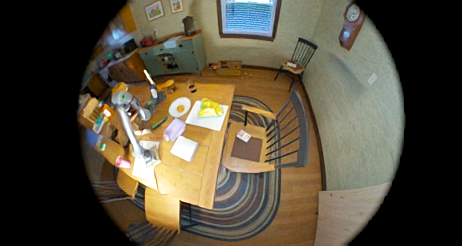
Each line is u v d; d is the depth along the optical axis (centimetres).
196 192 51.3
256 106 180.8
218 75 225.8
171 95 90.2
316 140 149.4
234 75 222.9
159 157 59.3
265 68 237.7
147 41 148.5
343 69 93.3
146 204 60.8
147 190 68.4
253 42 188.5
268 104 184.4
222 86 95.8
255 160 90.8
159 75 236.8
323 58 132.6
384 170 34.2
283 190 113.7
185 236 76.5
